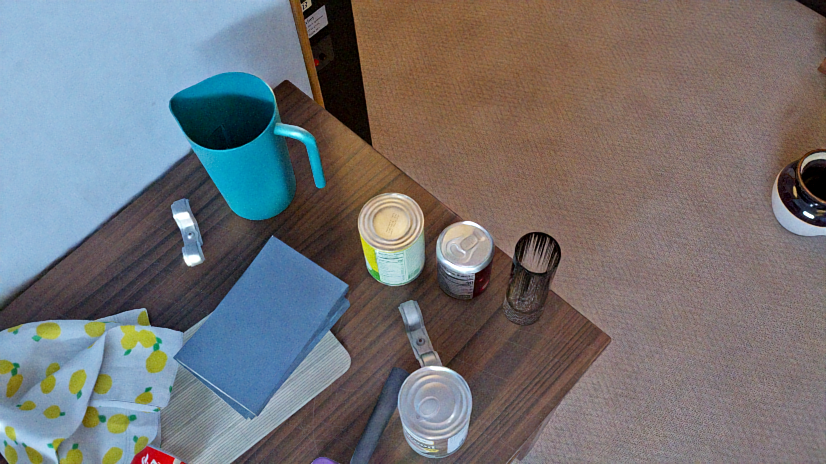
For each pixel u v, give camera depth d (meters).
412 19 2.039
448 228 0.846
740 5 2.021
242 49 0.987
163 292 0.920
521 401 0.839
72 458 0.791
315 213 0.964
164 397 0.840
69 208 0.925
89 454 0.812
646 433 1.495
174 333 0.876
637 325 1.603
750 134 1.821
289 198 0.959
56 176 0.874
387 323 0.890
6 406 0.817
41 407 0.828
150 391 0.840
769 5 2.018
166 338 0.872
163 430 0.835
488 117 1.875
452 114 1.883
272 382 0.798
